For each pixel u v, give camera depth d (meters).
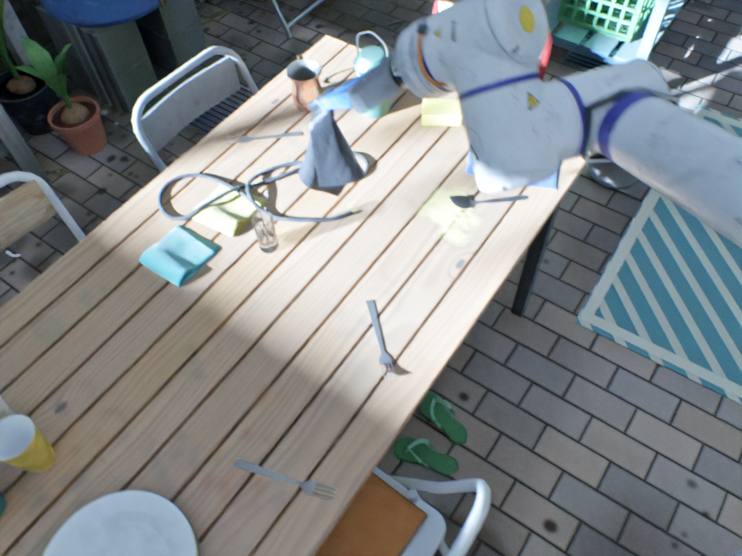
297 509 1.061
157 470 1.109
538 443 1.865
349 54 1.778
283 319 1.279
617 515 1.740
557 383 1.974
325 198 1.466
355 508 1.290
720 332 2.050
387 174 1.503
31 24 2.783
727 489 1.769
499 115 0.722
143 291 1.332
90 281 1.353
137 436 1.147
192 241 1.400
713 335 2.044
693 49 2.909
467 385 1.981
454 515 1.756
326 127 1.021
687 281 2.168
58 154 2.662
